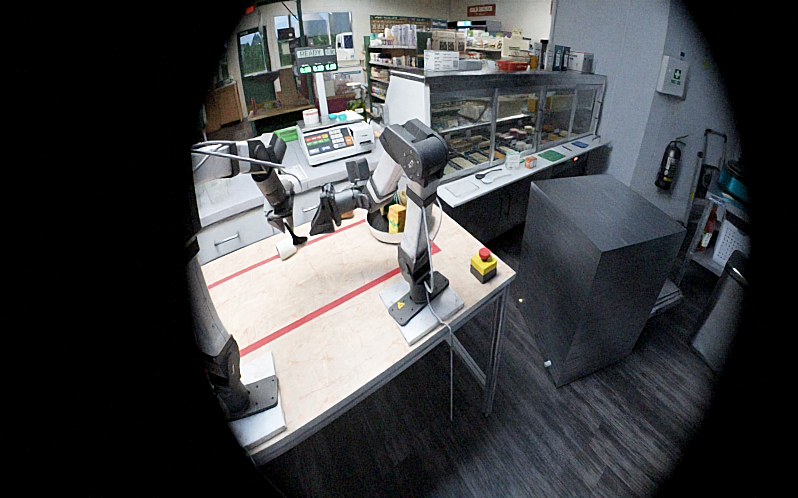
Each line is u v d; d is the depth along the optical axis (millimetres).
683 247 2563
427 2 8837
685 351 1601
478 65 1830
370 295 786
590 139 2744
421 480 1082
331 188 723
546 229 1383
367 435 1208
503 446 1209
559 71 2328
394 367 631
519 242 2510
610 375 1497
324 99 1523
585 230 1114
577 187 1452
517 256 2345
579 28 2867
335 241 982
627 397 1387
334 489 1010
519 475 1112
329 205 704
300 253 916
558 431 1262
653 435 1211
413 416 1299
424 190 553
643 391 1408
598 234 1094
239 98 6229
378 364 619
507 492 1059
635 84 2566
